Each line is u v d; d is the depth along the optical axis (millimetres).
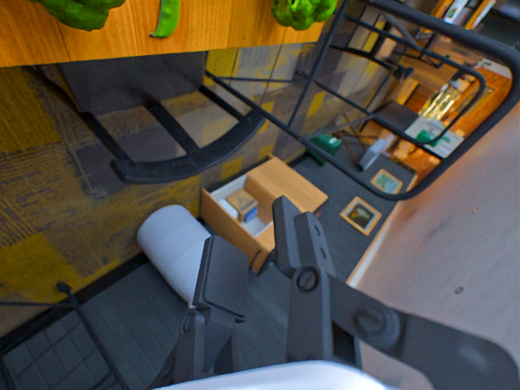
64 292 1565
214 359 108
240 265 136
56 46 288
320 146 3430
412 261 5612
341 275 2422
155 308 1834
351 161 3890
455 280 3593
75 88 563
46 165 1054
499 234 3513
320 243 98
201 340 97
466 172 7234
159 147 1469
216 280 115
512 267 2818
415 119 5833
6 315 1434
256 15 475
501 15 6587
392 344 59
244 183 2496
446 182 8380
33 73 741
